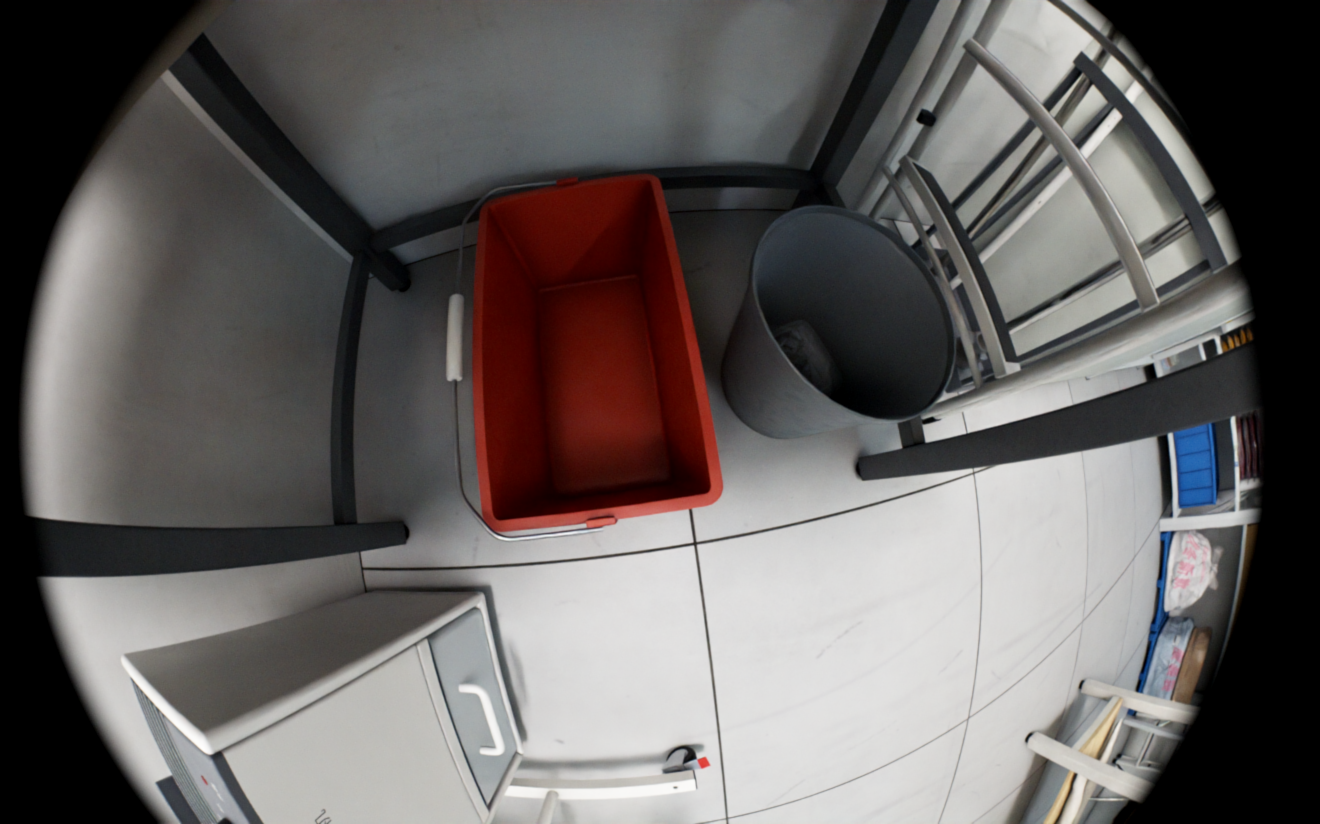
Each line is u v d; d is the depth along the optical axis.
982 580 0.529
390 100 0.284
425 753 0.237
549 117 0.397
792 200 0.628
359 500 0.557
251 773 0.064
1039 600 0.511
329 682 0.170
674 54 0.315
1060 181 0.253
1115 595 0.484
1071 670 0.456
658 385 0.581
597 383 0.589
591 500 0.460
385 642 0.261
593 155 0.486
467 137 0.394
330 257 0.504
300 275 0.428
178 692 0.064
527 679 0.511
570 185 0.416
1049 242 0.348
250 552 0.222
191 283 0.205
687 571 0.545
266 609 0.295
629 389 0.587
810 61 0.310
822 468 0.571
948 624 0.517
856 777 0.461
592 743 0.490
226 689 0.100
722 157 0.515
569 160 0.488
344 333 0.442
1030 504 0.554
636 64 0.328
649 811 0.459
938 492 0.562
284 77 0.161
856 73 0.289
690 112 0.418
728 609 0.534
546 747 0.486
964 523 0.551
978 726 0.460
